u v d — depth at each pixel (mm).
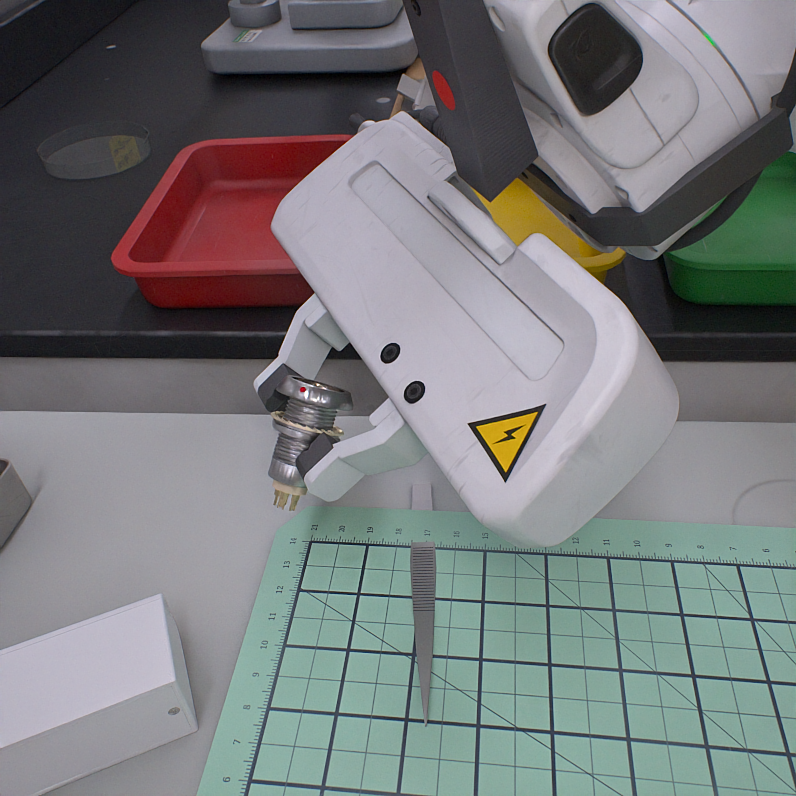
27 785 263
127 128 682
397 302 278
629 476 240
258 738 273
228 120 681
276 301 443
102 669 268
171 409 485
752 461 361
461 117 239
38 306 469
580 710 273
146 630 280
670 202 248
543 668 286
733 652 286
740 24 234
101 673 267
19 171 626
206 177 562
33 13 790
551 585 312
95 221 550
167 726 273
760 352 408
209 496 368
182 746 277
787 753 258
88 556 345
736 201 264
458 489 232
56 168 626
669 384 238
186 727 277
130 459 391
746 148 243
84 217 556
